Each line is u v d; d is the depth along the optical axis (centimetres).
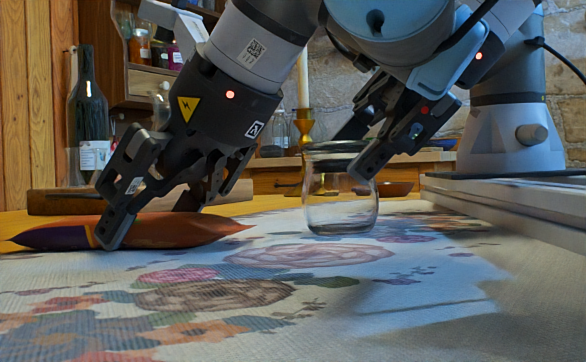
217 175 51.9
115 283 35.8
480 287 31.2
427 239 50.4
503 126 75.1
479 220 64.1
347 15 29.0
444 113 50.8
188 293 32.2
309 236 55.4
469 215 69.5
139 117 230.0
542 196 46.5
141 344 23.2
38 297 32.6
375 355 20.9
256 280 35.2
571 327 23.4
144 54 223.0
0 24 181.1
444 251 43.6
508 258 39.7
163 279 36.6
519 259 39.2
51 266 43.1
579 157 251.6
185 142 46.2
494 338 22.4
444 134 275.2
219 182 52.9
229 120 45.2
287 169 261.7
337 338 23.1
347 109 295.1
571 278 32.6
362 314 26.5
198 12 244.4
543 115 75.9
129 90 201.0
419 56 37.0
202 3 263.5
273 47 43.9
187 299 30.8
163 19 48.6
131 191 44.9
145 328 25.5
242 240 54.2
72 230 50.3
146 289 33.7
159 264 42.3
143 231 48.9
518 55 75.5
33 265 43.9
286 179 261.5
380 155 53.8
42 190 96.9
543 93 77.2
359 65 43.6
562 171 70.9
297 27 43.8
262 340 23.1
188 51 48.4
